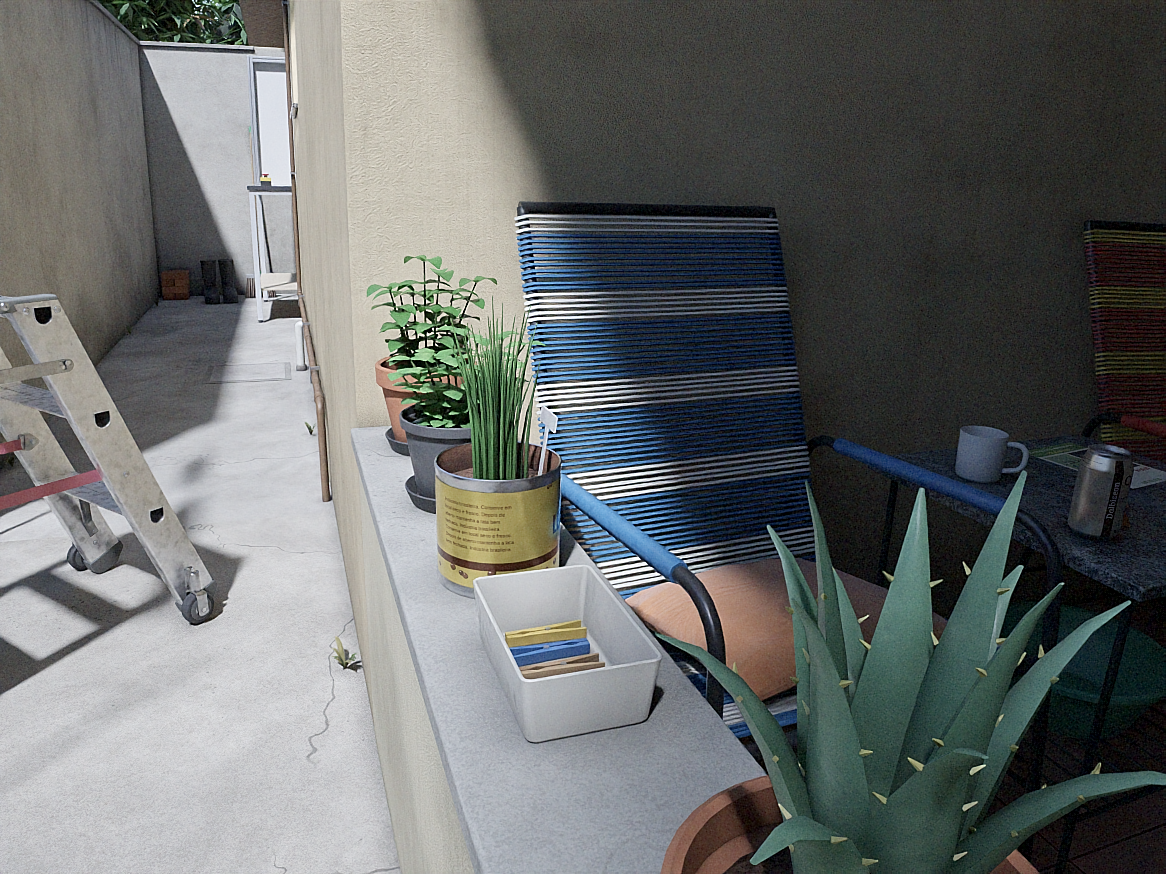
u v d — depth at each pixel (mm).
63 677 1686
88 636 1842
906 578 316
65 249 3896
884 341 1686
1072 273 1806
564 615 777
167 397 3820
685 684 699
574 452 1282
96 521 2101
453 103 1286
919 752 304
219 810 1351
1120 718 1260
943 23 1527
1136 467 1425
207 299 6509
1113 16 1652
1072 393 1909
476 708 659
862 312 1648
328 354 2233
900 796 252
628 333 1338
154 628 1889
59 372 1577
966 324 1745
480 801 559
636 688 628
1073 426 1941
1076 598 2126
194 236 6815
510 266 1390
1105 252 1719
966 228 1676
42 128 3588
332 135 1521
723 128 1444
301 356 4378
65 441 3161
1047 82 1642
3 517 2450
